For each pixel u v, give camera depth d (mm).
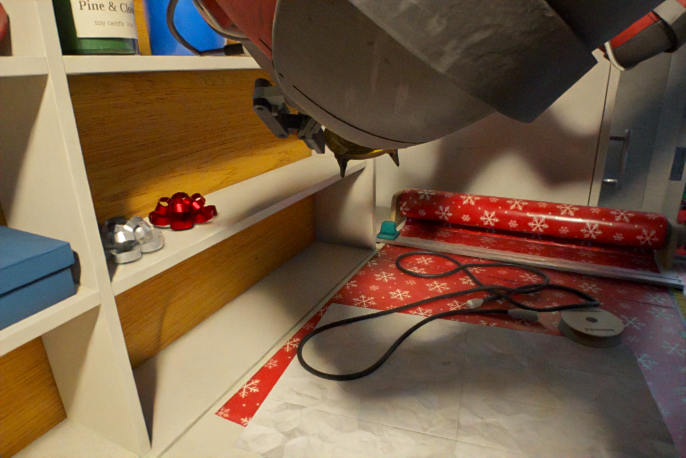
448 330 608
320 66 84
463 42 64
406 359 550
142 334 545
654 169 1350
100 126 457
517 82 72
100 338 373
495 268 791
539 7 61
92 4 336
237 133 661
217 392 500
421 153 1112
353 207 871
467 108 90
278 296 712
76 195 322
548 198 1011
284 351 572
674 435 418
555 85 79
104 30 346
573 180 975
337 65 82
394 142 104
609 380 499
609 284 721
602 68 882
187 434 441
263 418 460
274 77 266
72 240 343
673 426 429
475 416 455
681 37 440
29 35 288
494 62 67
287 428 446
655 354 541
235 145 661
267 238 772
